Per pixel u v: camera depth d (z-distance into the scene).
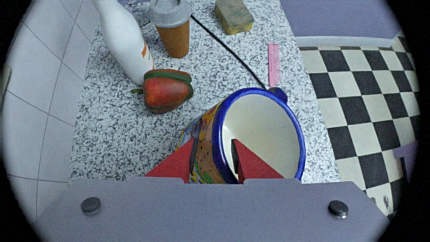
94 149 0.328
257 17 0.447
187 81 0.315
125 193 0.062
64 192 0.060
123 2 0.653
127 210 0.054
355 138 1.243
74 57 0.354
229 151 0.224
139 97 0.366
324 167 0.314
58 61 0.306
